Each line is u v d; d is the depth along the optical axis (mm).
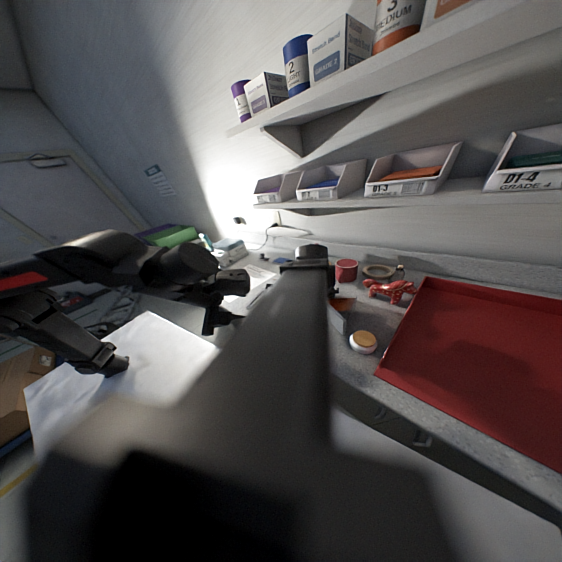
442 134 422
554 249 447
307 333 81
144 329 638
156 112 942
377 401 355
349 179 510
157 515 66
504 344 391
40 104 1780
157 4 581
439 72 365
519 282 506
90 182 2212
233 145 800
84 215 2283
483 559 195
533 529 204
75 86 1232
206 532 56
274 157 723
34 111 1772
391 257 689
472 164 428
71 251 176
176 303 2145
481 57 330
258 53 518
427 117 418
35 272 201
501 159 299
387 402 344
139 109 1005
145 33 674
